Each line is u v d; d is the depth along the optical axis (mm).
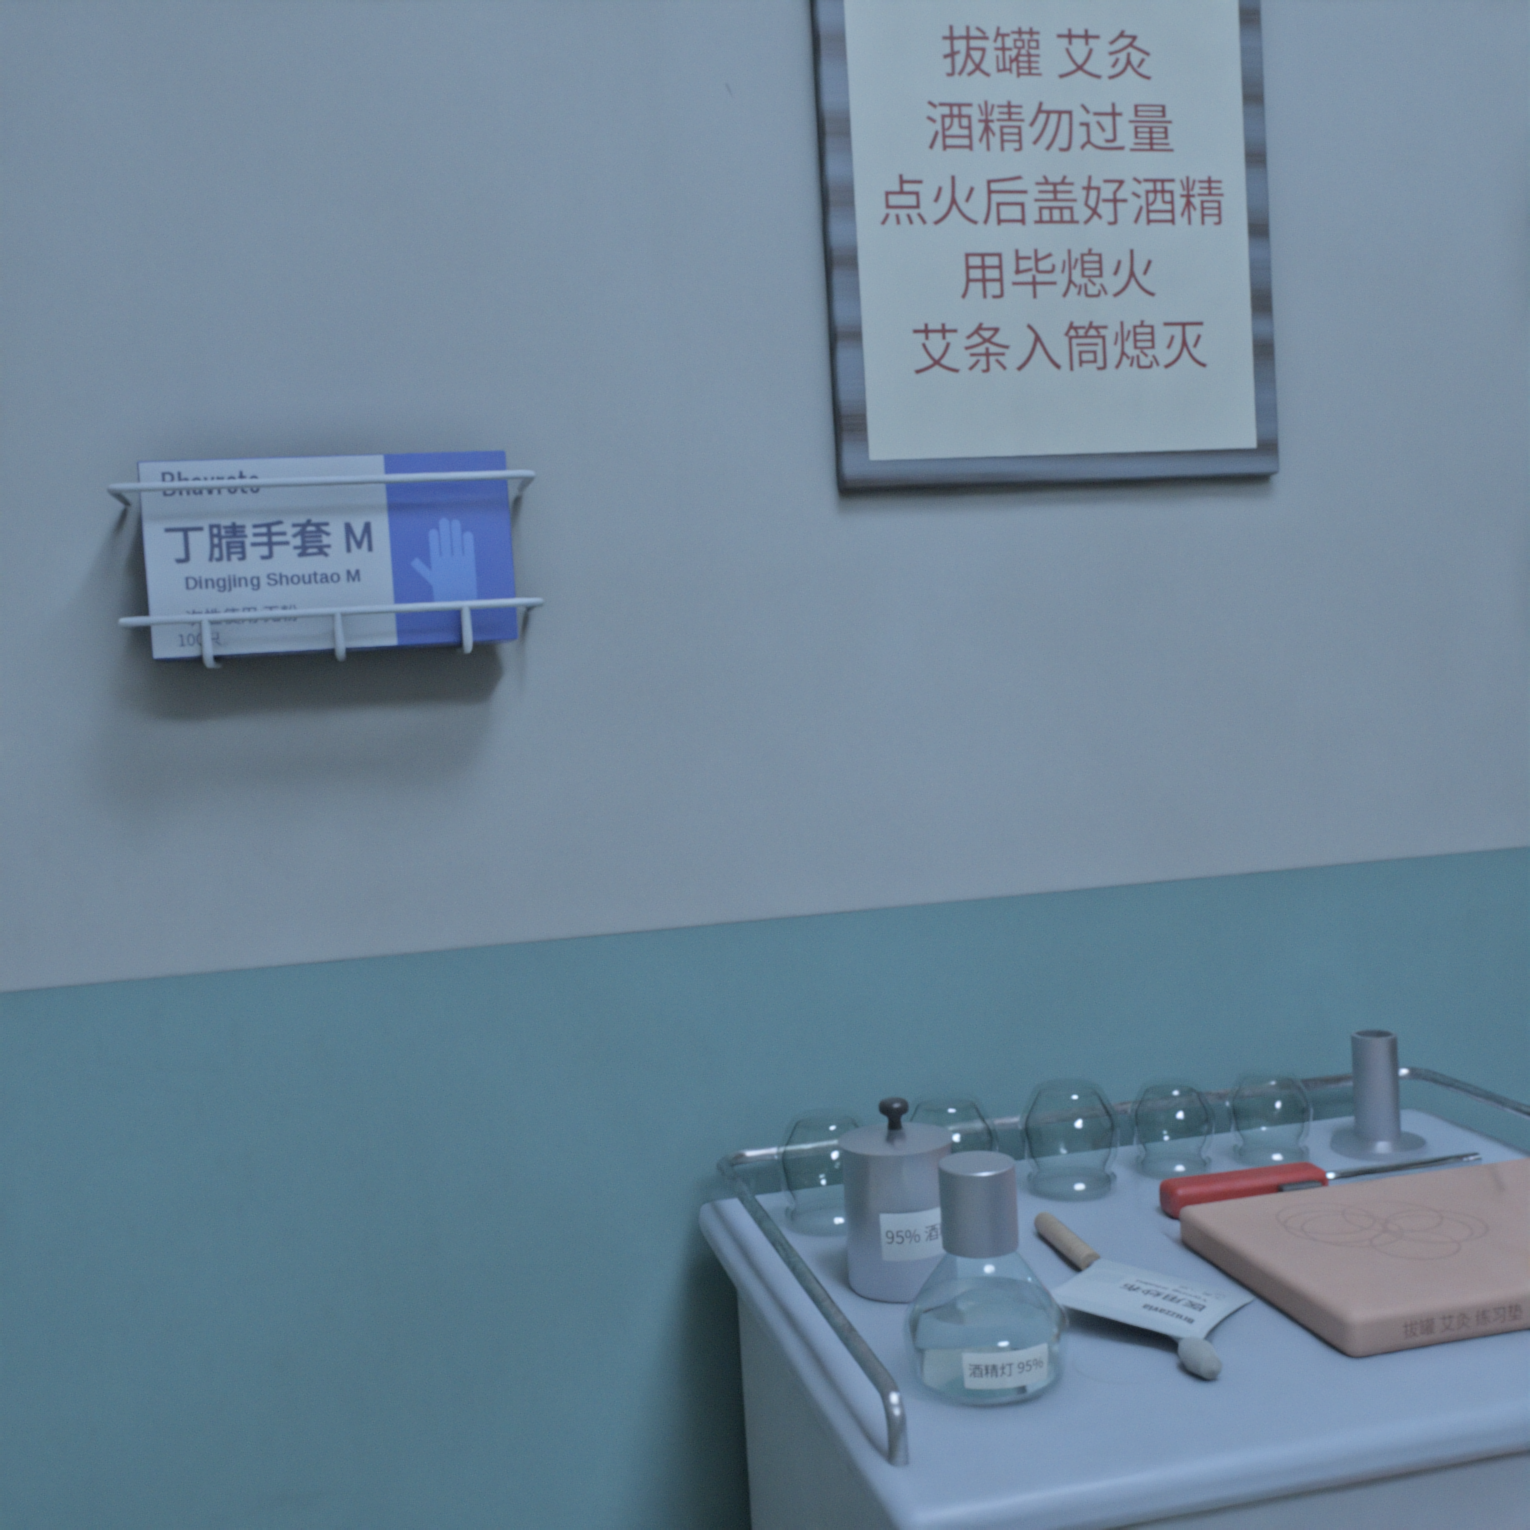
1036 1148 1284
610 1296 1214
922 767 1251
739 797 1221
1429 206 1324
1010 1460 787
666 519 1199
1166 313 1262
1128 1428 812
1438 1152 1202
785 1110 1237
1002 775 1266
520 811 1185
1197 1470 774
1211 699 1302
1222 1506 780
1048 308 1240
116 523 1116
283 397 1136
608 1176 1210
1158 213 1256
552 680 1186
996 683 1261
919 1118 1261
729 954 1222
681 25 1185
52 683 1112
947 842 1258
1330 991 1335
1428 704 1345
